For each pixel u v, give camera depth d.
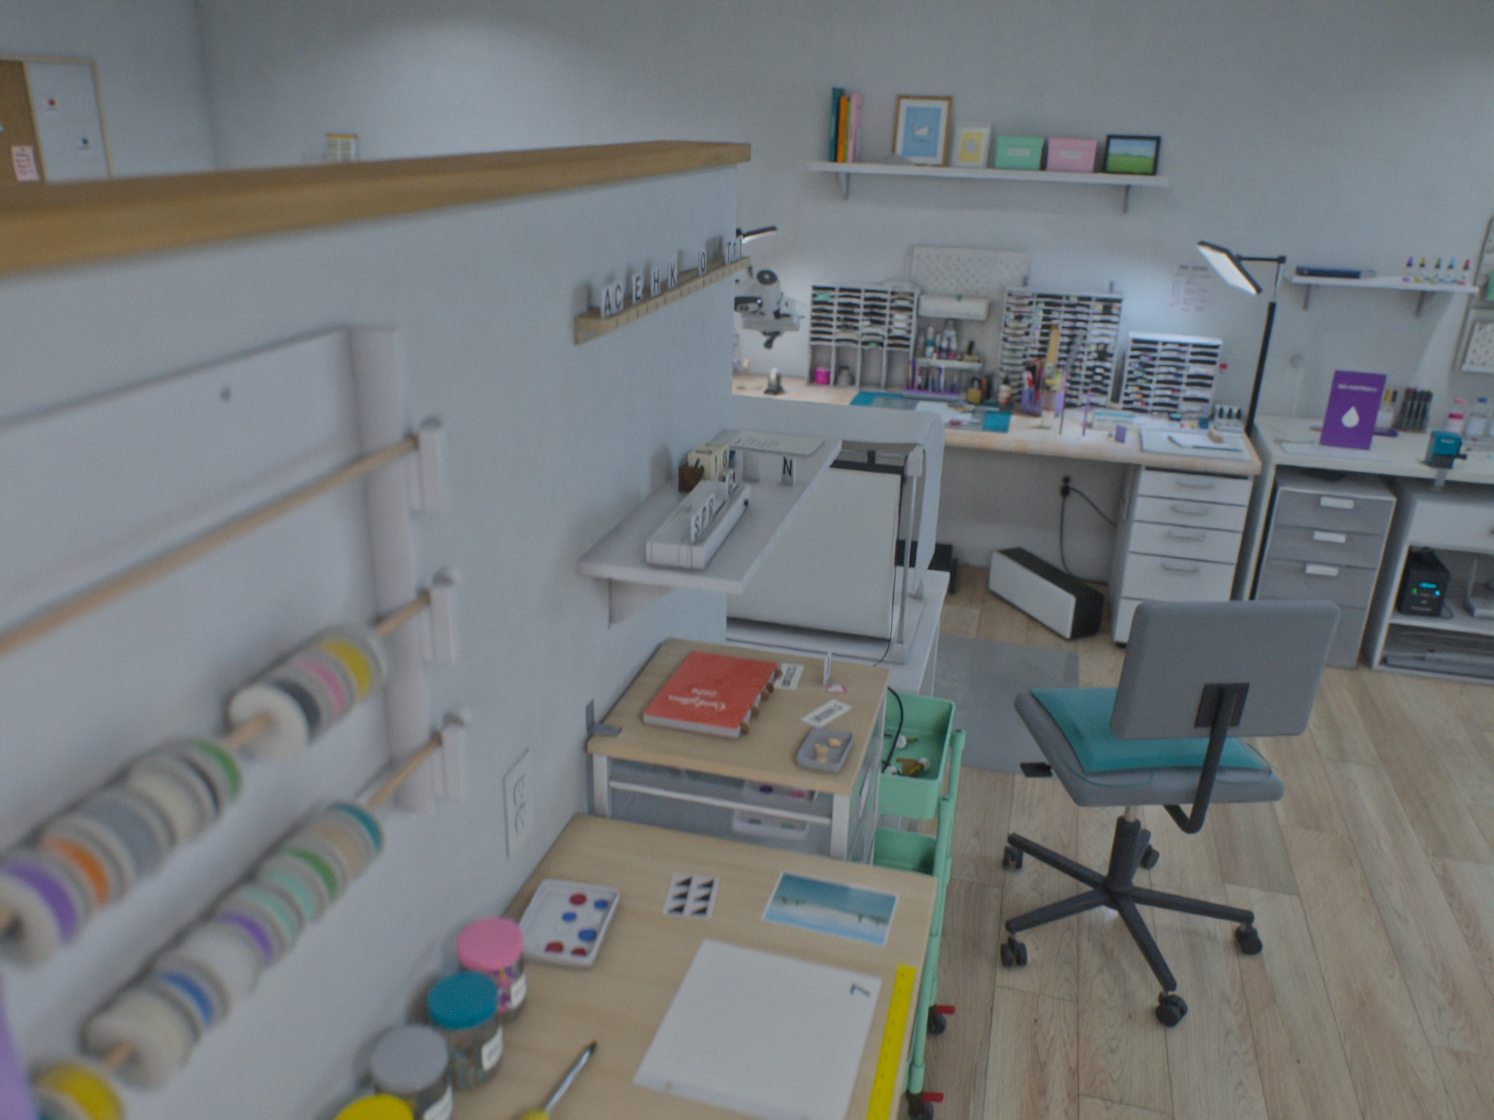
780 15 4.412
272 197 0.809
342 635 0.890
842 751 1.576
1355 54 3.990
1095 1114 2.275
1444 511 3.888
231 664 0.836
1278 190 4.195
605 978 1.304
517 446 1.287
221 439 0.797
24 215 0.618
